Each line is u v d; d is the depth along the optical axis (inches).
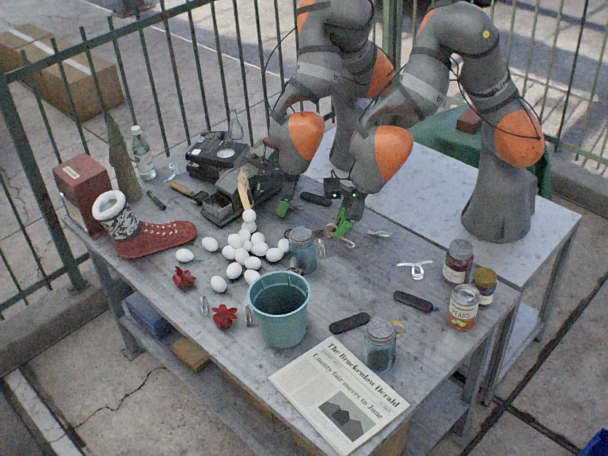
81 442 88.78
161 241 75.28
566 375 93.34
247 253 72.74
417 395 57.75
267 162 76.41
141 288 71.12
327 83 68.74
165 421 91.39
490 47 59.07
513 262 74.27
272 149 80.42
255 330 65.31
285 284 63.99
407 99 60.88
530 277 72.61
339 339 63.73
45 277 101.31
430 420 78.53
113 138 78.27
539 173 115.33
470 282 68.96
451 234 78.97
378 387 58.36
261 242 74.05
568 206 126.05
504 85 64.32
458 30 58.37
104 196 71.84
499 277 72.86
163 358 89.00
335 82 69.56
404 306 66.78
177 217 81.17
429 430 77.37
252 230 76.76
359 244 75.06
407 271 70.96
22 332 99.95
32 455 87.00
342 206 70.56
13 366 100.35
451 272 67.03
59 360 101.41
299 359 61.56
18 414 93.13
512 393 91.65
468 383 77.94
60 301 105.36
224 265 73.46
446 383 82.90
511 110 65.62
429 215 82.21
